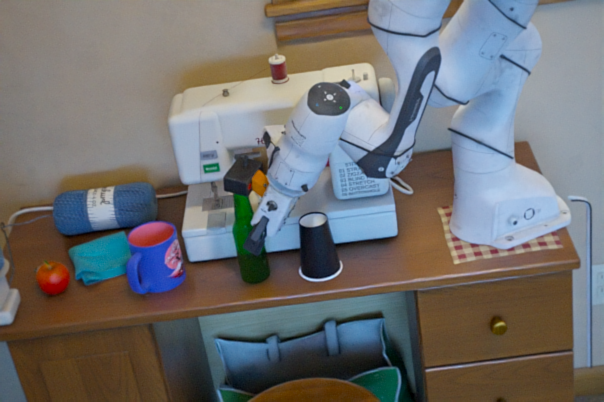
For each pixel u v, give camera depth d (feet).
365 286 6.171
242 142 6.319
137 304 6.315
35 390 6.534
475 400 6.676
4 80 7.170
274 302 6.202
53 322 6.271
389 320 8.129
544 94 7.338
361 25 6.988
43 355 6.399
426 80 5.306
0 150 7.436
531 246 6.280
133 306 6.302
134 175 7.567
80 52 7.084
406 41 5.169
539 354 6.526
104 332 6.326
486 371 6.560
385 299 8.028
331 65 7.183
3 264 6.230
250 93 6.318
